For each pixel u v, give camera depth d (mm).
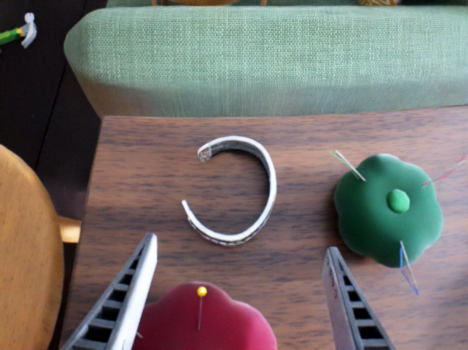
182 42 338
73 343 105
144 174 239
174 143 257
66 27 1067
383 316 185
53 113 873
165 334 144
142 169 242
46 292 275
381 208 197
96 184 231
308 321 183
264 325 158
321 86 353
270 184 236
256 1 589
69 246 668
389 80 356
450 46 356
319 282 198
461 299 190
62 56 994
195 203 228
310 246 212
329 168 249
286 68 345
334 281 148
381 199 201
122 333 113
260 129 268
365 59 350
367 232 190
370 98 375
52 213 327
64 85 931
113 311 122
